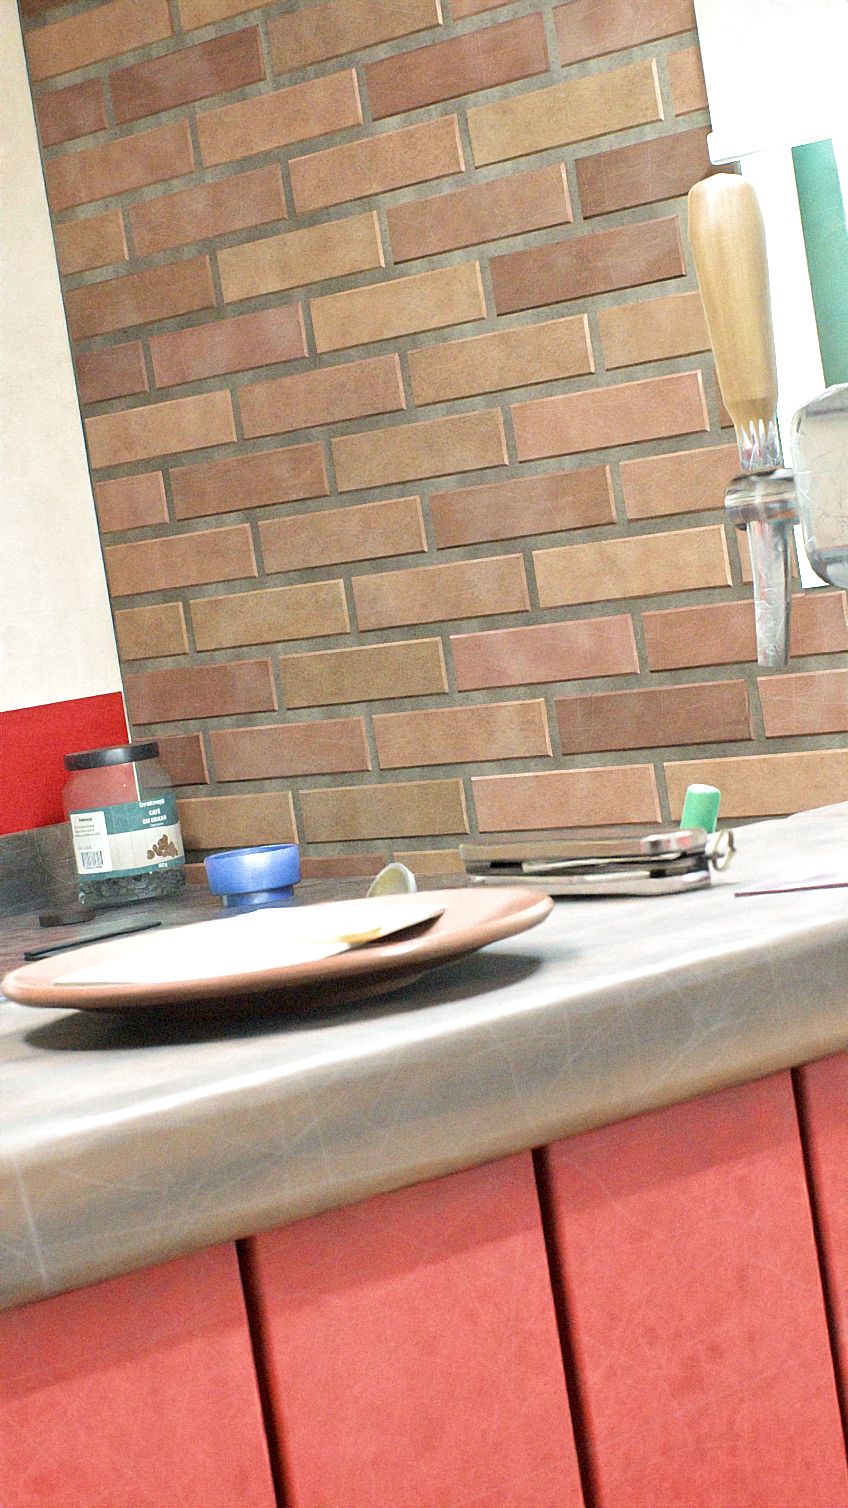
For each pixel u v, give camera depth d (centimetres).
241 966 102.2
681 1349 106.6
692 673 312.9
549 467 322.0
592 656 321.3
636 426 313.0
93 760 350.3
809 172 302.2
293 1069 91.5
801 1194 110.4
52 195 368.8
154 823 350.9
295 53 338.2
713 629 309.9
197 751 365.0
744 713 308.7
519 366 322.5
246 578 355.4
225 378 353.3
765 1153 109.4
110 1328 93.0
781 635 166.9
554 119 314.7
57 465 369.0
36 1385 91.4
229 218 348.8
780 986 103.0
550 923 114.6
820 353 304.4
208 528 358.7
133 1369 93.4
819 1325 110.6
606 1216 104.9
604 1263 104.7
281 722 354.9
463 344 327.4
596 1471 104.1
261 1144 90.2
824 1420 110.5
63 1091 92.7
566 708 324.7
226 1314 95.5
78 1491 92.0
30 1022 109.0
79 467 370.8
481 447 327.7
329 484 344.3
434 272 328.9
